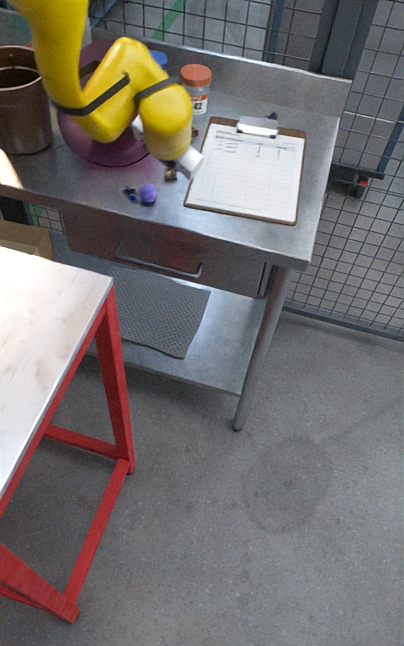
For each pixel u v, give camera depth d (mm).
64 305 814
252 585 1433
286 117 1206
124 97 689
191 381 1529
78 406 1722
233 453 1654
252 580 1440
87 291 832
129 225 1006
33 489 1555
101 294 830
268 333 1203
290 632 1371
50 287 833
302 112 1221
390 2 1714
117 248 1061
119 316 1642
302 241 970
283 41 1912
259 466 1634
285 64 1977
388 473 1642
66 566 1437
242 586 1430
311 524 1537
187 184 1047
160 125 688
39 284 836
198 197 1019
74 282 842
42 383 732
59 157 1076
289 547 1496
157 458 1632
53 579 1416
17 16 1248
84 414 1706
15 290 826
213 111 1204
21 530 1486
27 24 1257
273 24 1872
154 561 1456
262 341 1235
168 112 686
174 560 1460
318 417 1744
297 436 1700
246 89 1226
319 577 1454
